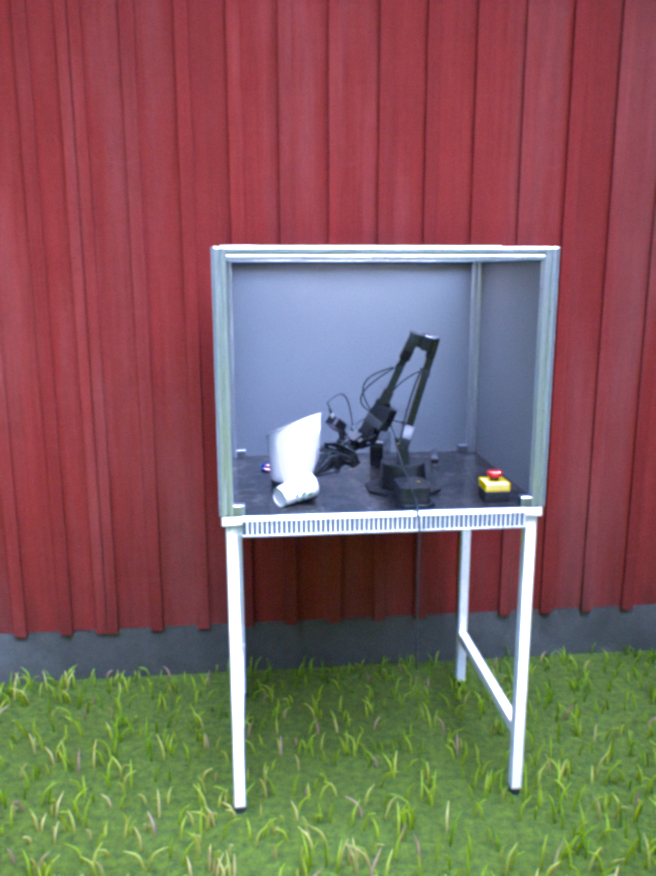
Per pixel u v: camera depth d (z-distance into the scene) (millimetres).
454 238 2741
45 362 2677
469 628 3067
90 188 2575
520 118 2678
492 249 1945
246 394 2627
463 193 2711
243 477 2400
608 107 2699
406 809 2160
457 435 2732
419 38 2592
